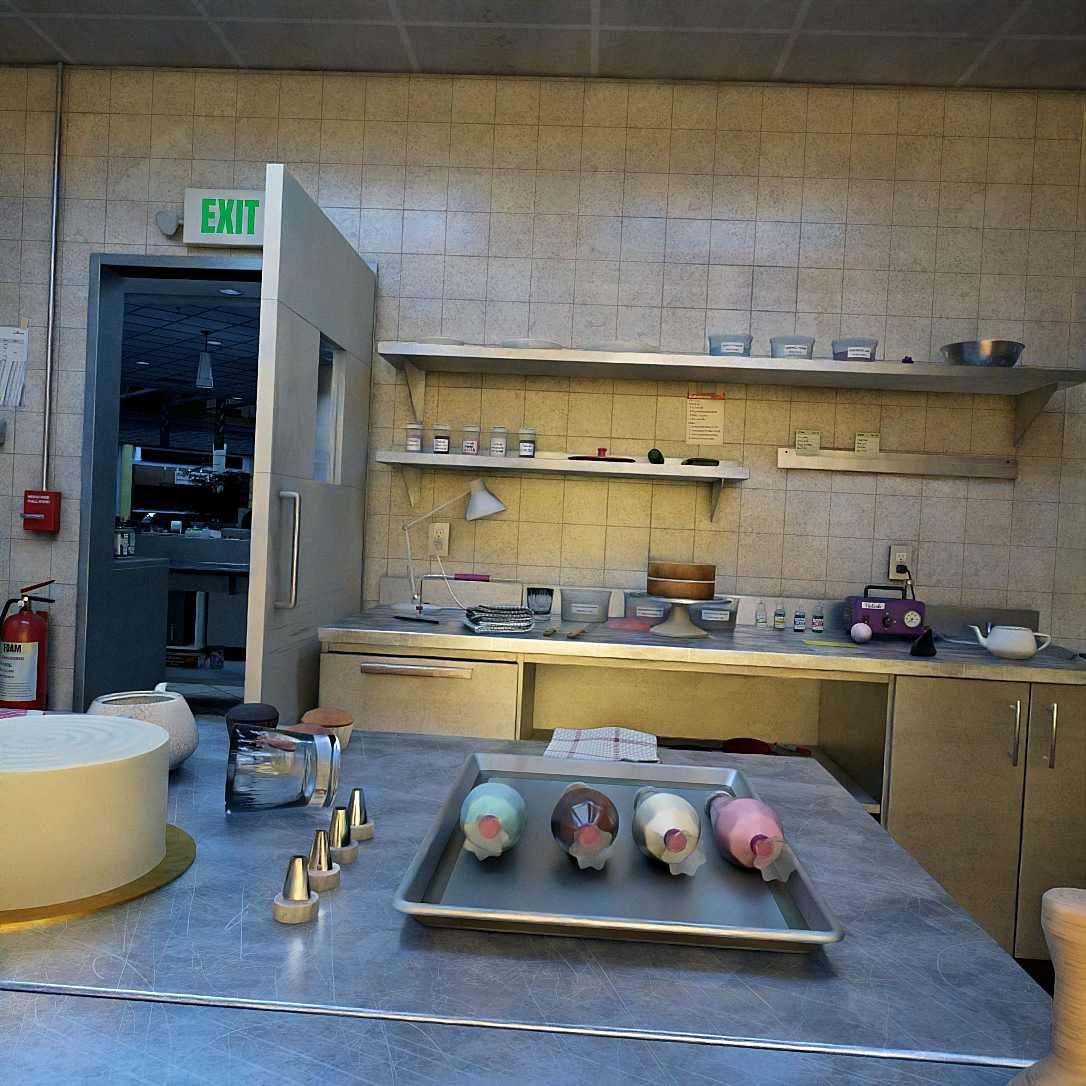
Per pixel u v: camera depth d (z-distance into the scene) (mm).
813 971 645
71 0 2838
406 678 2507
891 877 834
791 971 643
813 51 2920
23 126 3269
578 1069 514
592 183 3170
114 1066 496
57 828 686
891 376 2879
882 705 2503
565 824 806
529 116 3176
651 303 3167
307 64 3167
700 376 3052
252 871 775
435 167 3196
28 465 3293
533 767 1102
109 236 3261
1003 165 3097
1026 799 2428
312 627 2656
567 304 3182
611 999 593
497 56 3049
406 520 3227
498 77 3179
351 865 799
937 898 790
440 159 3195
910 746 2441
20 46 3141
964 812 2437
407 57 3085
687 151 3151
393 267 3211
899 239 3120
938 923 738
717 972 636
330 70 3202
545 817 948
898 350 3128
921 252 3117
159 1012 551
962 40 2814
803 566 3159
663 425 3174
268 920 683
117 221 3259
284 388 2312
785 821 984
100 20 2946
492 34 2914
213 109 3233
